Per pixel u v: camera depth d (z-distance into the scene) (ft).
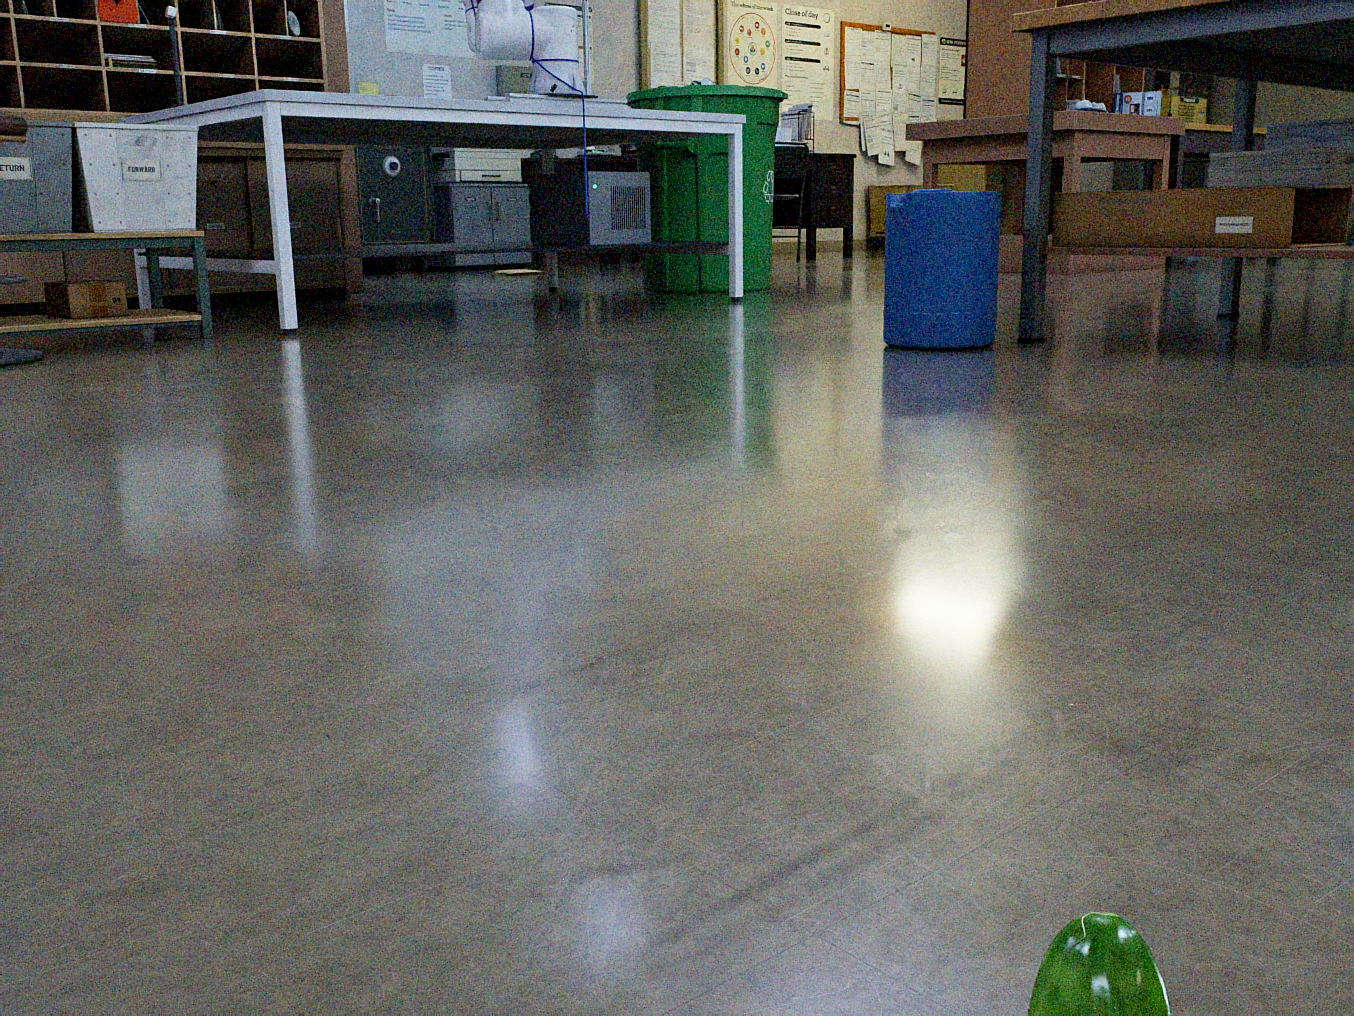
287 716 2.857
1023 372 8.754
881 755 2.603
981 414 6.967
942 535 4.369
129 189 11.623
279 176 12.185
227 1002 1.812
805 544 4.278
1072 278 20.772
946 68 39.488
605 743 2.684
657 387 8.276
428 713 2.862
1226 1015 1.747
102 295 12.052
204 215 16.673
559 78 14.040
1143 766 2.533
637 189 15.963
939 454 5.833
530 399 7.816
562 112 14.112
